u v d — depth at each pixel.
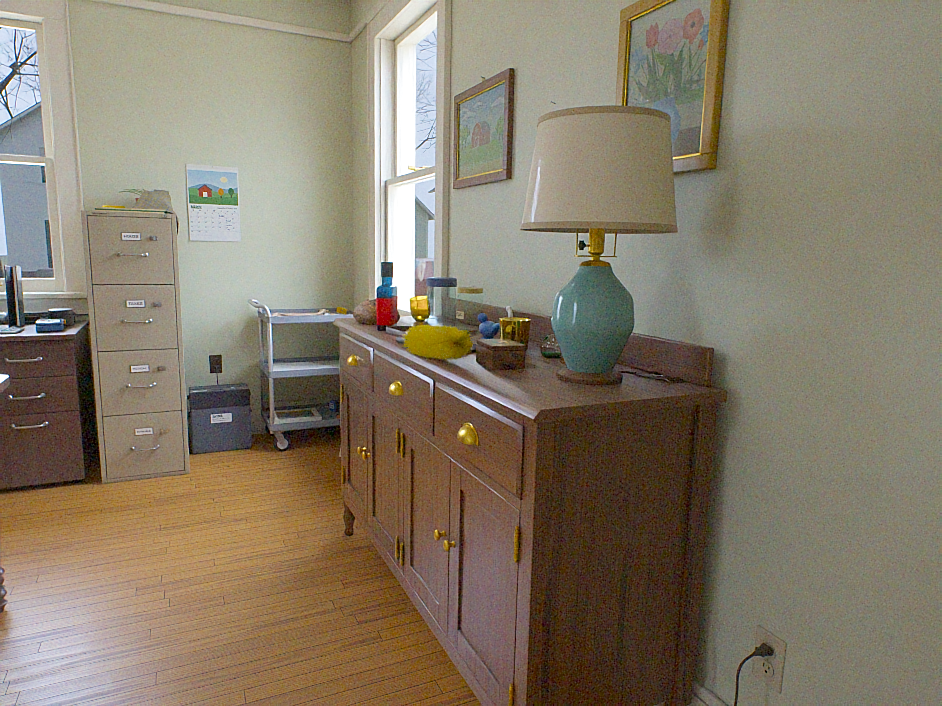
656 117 1.217
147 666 1.777
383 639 1.923
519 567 1.237
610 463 1.248
